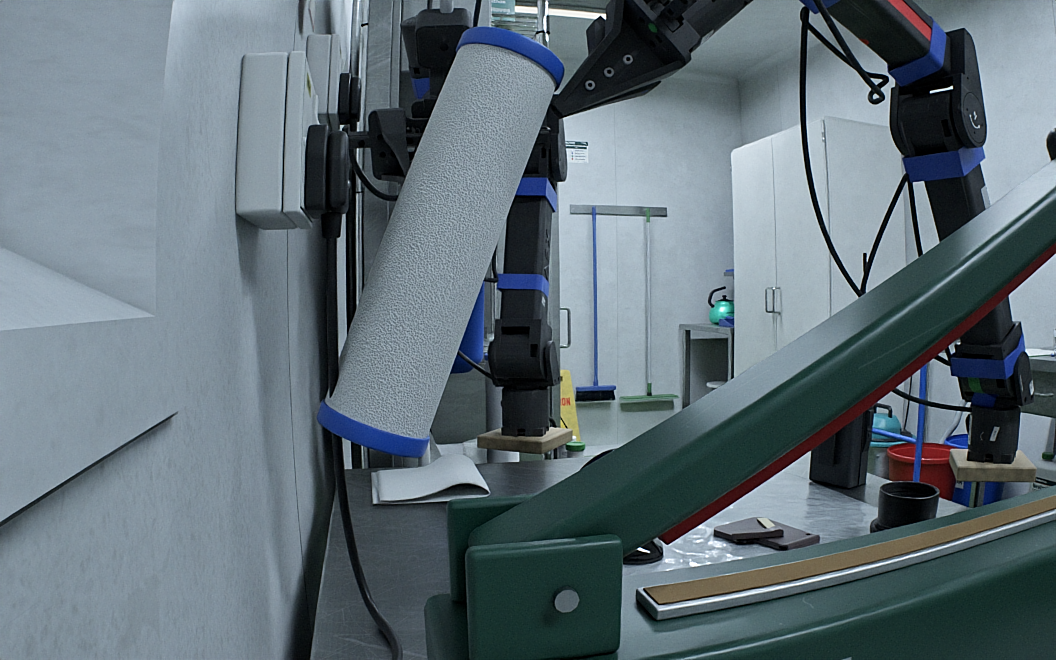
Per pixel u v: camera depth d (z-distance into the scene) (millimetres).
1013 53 2443
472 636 208
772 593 253
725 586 257
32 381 104
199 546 240
